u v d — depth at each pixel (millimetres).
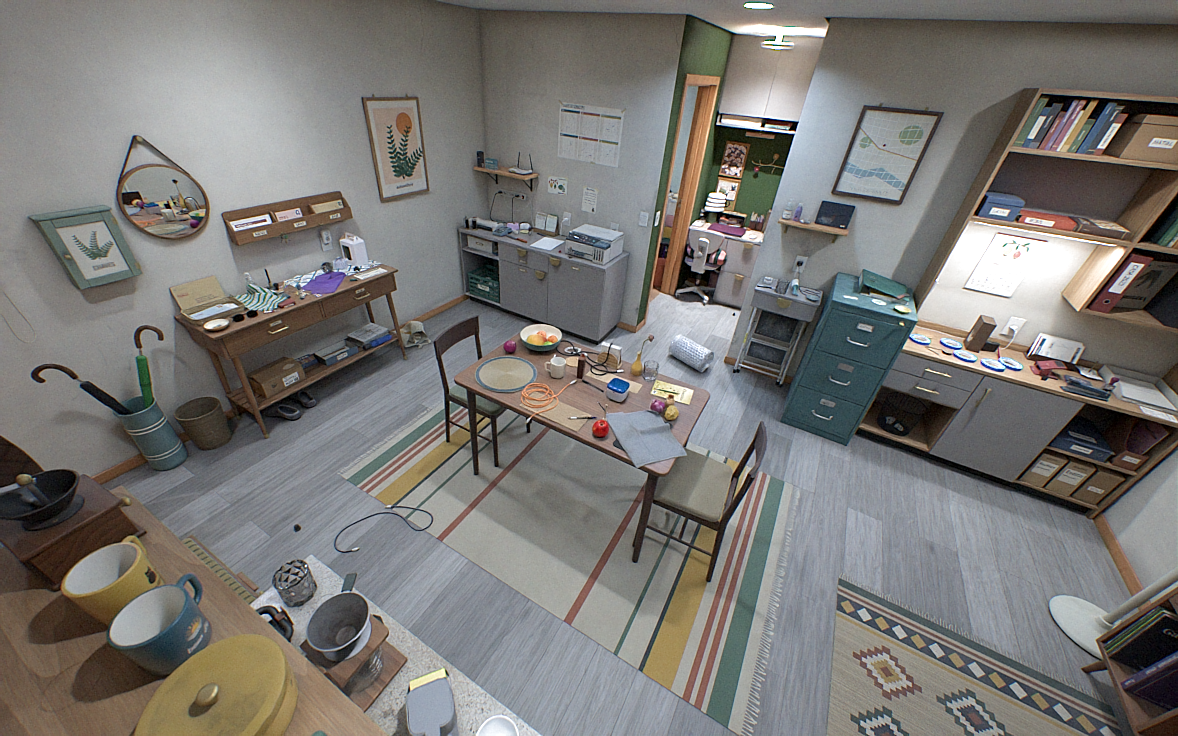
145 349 2462
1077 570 2437
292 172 2817
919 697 1869
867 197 2897
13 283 1972
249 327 2513
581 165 3819
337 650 943
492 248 4239
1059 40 2224
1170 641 1743
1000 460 2827
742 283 4740
